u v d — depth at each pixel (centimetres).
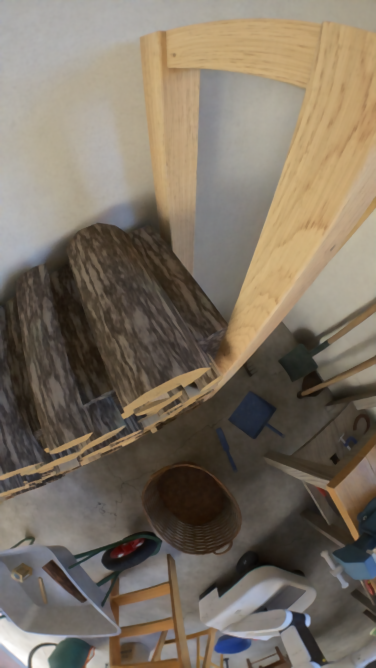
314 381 144.0
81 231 34.5
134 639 64.7
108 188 33.9
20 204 26.1
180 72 13.8
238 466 125.7
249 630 46.2
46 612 47.2
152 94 17.2
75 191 30.7
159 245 41.2
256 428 133.8
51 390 25.6
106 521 110.5
